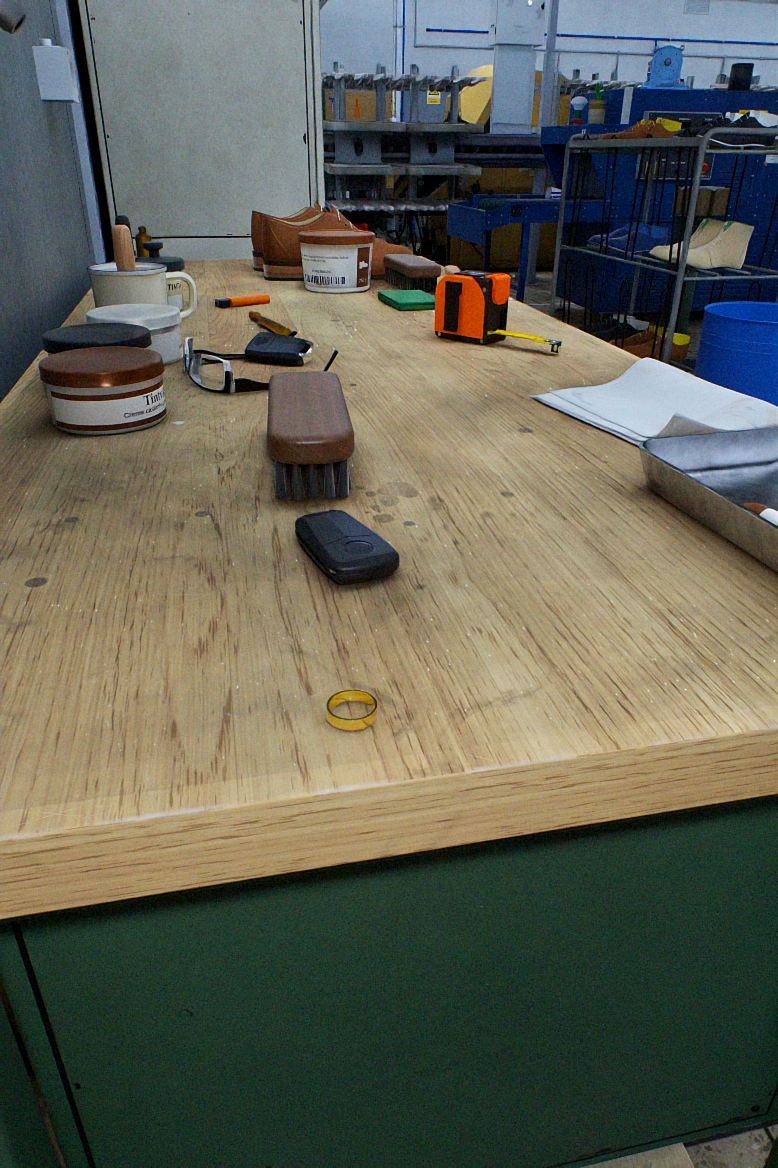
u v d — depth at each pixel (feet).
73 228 4.637
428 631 1.214
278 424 1.647
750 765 1.042
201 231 5.525
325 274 4.082
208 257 5.614
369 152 20.853
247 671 1.116
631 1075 1.812
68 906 0.906
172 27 4.960
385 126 19.322
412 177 21.335
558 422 2.171
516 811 0.989
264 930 1.332
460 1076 1.665
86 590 1.318
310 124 5.365
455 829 0.981
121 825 0.867
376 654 1.157
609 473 1.825
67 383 1.968
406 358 2.835
